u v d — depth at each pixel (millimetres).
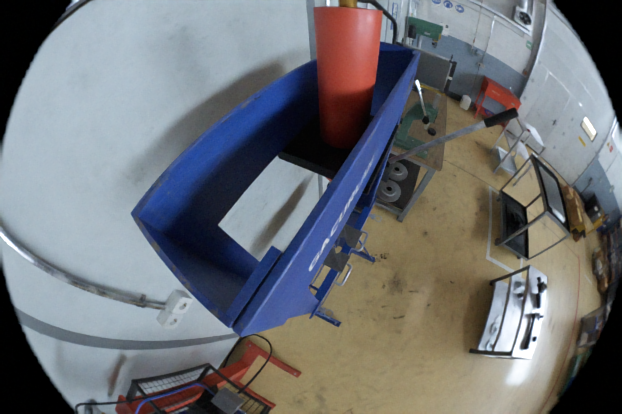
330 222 155
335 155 310
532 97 1694
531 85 1536
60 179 135
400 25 1558
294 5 417
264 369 1215
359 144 152
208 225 227
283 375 1187
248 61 439
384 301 1478
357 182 191
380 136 209
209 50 321
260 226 946
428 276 1543
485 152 2344
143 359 410
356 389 1084
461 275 1495
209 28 279
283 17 424
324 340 1346
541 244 1436
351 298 1518
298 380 1161
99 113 177
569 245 1230
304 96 300
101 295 245
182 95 335
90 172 203
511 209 1620
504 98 2049
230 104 475
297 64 621
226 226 705
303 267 140
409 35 1841
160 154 356
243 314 92
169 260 109
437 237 1728
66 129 118
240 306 94
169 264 107
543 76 1133
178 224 181
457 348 1128
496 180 2048
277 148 307
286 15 426
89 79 119
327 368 1212
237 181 256
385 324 1372
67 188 156
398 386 1046
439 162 1123
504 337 809
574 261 1036
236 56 396
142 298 400
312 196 1445
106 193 254
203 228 220
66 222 163
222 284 167
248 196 757
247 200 762
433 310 1373
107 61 134
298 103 296
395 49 366
